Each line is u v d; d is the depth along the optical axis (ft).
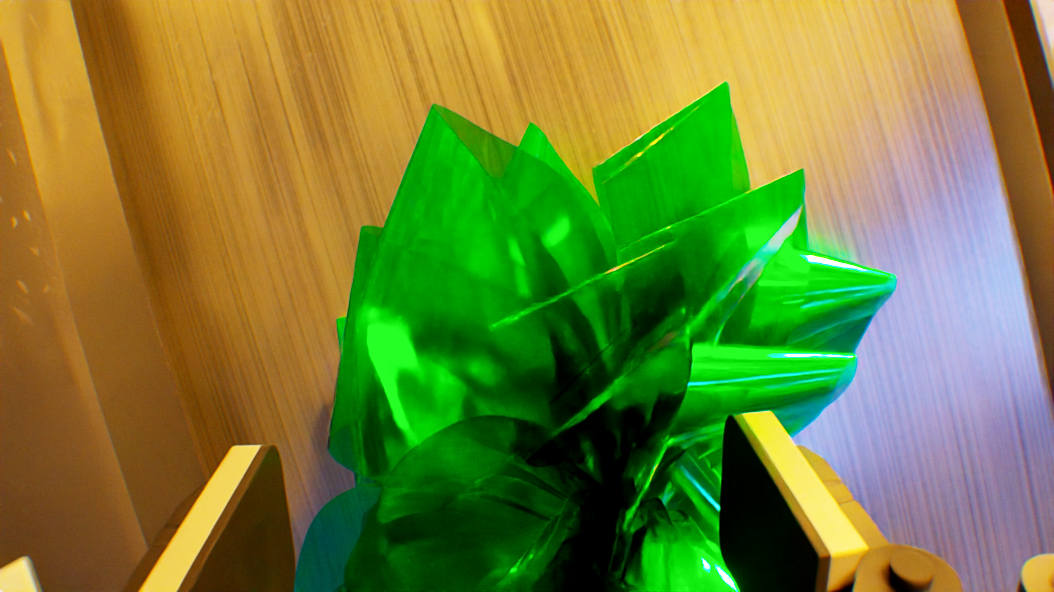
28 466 0.407
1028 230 0.669
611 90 0.494
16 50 0.434
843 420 0.491
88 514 0.421
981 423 0.474
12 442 0.404
